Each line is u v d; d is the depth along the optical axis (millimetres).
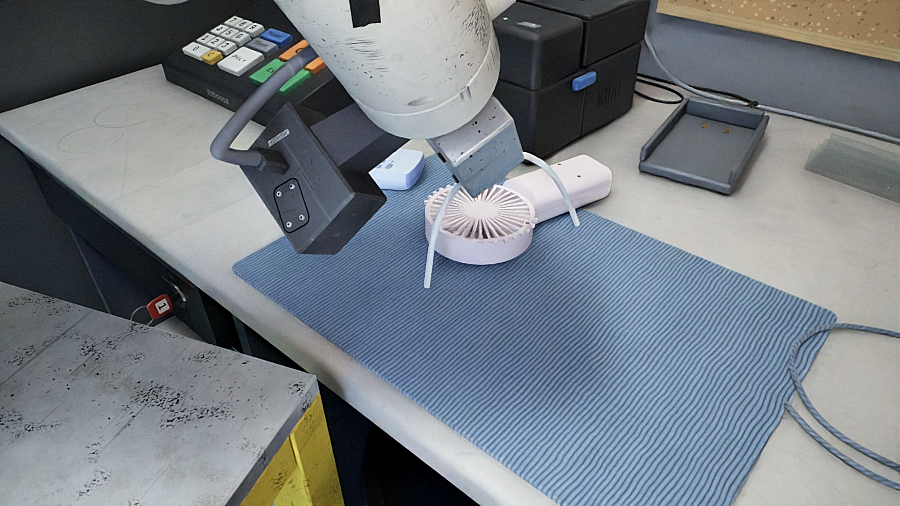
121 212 616
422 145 712
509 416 408
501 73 631
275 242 563
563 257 540
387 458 726
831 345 459
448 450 394
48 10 809
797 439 396
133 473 342
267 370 400
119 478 340
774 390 422
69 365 406
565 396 421
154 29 918
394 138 328
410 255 545
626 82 729
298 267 534
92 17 850
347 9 206
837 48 705
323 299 502
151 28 914
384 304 496
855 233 567
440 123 294
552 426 402
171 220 600
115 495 332
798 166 662
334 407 767
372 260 540
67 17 828
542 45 588
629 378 432
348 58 237
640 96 808
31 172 869
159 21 919
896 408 413
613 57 686
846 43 697
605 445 390
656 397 419
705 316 480
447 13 231
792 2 712
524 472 376
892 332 463
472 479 382
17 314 445
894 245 552
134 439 360
